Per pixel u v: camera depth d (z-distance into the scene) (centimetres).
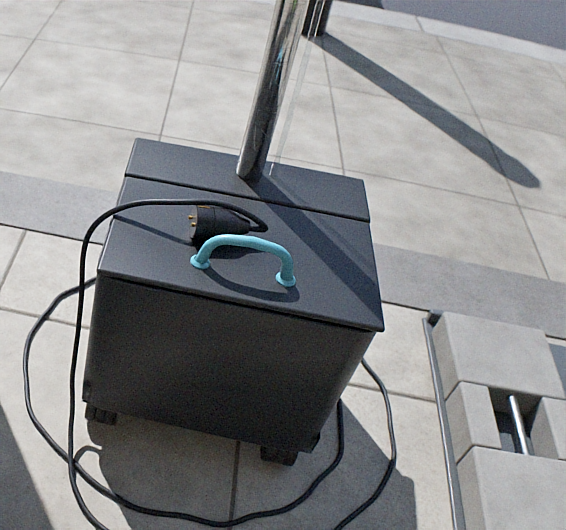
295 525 78.1
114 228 73.4
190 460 85.5
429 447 85.7
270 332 66.5
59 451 86.0
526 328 93.9
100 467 84.9
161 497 81.5
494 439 79.1
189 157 84.0
